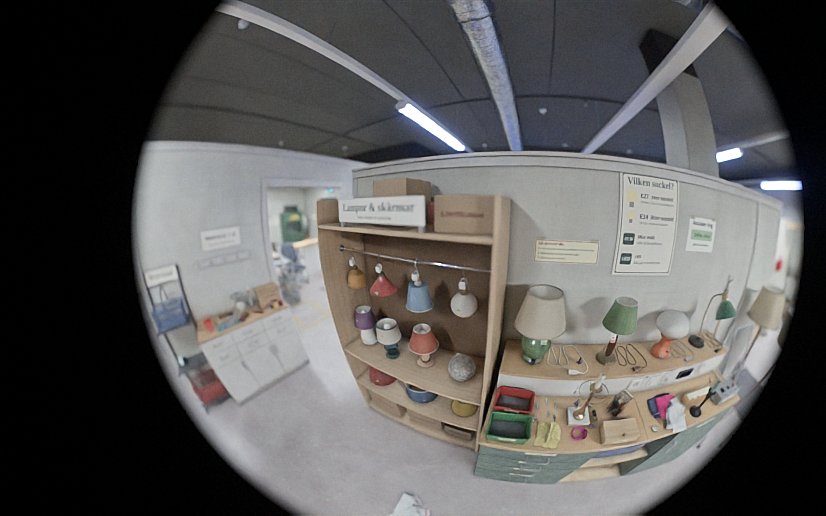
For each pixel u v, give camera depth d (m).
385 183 0.903
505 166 0.986
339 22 0.748
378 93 2.079
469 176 1.053
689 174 0.618
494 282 0.665
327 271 1.040
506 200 0.804
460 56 1.486
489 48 0.854
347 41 1.006
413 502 0.367
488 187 1.029
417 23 0.983
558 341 1.002
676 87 0.590
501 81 1.232
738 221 0.462
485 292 1.099
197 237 0.643
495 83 1.258
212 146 0.680
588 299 0.924
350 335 1.180
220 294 0.856
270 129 2.144
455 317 1.186
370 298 1.420
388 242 1.274
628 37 0.733
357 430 0.919
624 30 0.680
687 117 0.612
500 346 1.125
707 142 0.572
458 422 0.896
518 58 1.460
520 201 0.986
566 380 0.724
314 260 4.427
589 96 1.909
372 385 1.131
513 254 1.032
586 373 0.709
